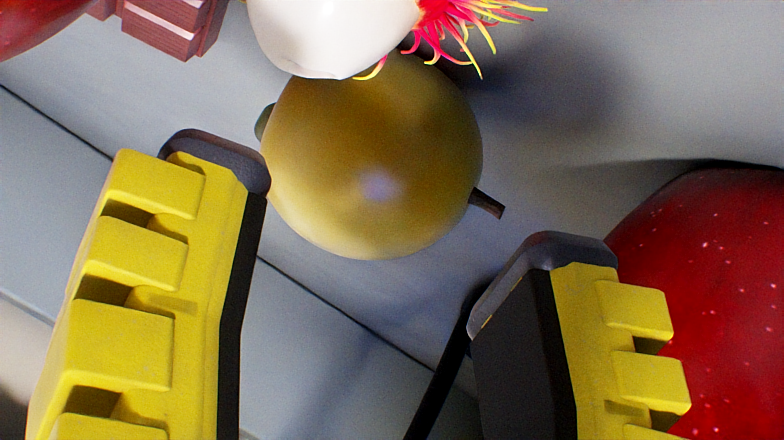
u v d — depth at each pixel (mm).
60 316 171
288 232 502
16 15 154
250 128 413
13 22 156
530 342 184
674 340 262
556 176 345
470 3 225
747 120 275
